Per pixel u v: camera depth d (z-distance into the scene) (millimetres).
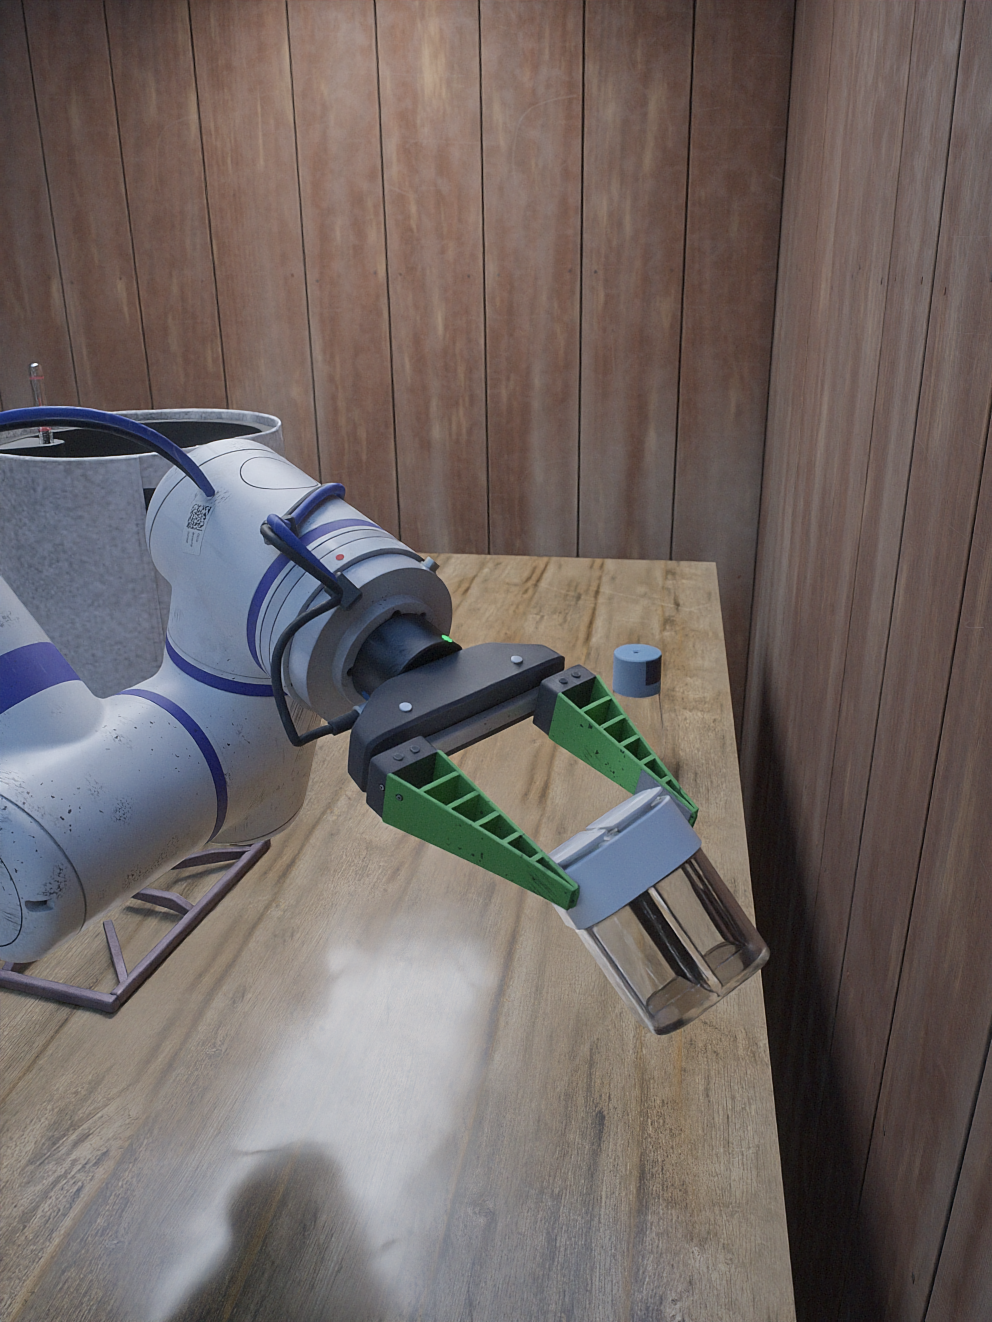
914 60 818
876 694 877
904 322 827
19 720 496
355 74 1876
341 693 512
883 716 848
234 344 2104
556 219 1911
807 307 1443
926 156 769
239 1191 585
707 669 1325
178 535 551
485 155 1890
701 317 1932
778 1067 1366
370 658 492
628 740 474
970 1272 547
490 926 821
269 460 570
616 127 1837
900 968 750
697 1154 605
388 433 2117
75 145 2008
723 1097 647
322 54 1873
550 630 1474
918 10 807
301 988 753
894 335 864
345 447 2144
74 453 1123
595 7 1771
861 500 983
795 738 1379
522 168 1888
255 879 889
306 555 465
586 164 1868
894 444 848
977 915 577
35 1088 661
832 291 1219
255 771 581
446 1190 585
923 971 684
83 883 475
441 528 2174
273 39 1878
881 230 933
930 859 683
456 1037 703
